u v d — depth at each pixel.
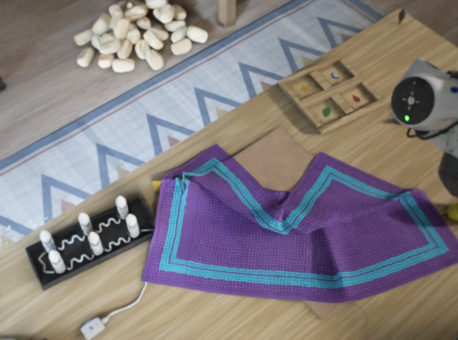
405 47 1.704
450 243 1.331
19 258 1.312
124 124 2.495
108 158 2.390
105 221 1.361
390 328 1.220
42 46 2.777
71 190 2.302
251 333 1.213
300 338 1.207
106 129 2.479
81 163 2.376
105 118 2.513
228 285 1.271
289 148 1.484
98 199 1.402
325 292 1.257
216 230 1.350
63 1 2.965
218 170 1.441
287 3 2.955
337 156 1.476
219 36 2.817
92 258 1.300
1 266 1.300
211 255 1.313
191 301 1.253
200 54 2.740
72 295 1.261
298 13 2.908
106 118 2.513
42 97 2.590
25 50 2.760
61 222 1.365
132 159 2.387
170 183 1.374
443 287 1.272
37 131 2.479
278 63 2.706
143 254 1.318
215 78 2.651
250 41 2.790
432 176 1.441
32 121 2.511
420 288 1.271
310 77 1.625
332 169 1.446
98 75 2.667
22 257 1.313
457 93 0.831
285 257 1.305
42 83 2.638
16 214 2.238
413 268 1.295
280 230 1.324
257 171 1.443
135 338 1.207
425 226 1.356
